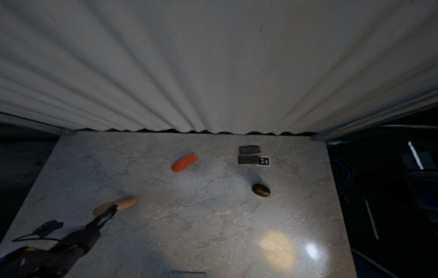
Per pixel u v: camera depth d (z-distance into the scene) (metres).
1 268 0.177
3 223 1.223
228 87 0.286
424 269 1.094
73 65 0.243
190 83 0.263
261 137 0.600
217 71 0.242
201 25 0.166
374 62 0.213
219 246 0.452
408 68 0.217
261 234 0.464
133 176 0.538
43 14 0.151
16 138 0.725
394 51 0.199
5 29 0.179
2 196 1.308
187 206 0.498
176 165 0.515
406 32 0.163
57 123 0.542
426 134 1.541
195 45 0.189
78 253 0.250
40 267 0.205
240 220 0.480
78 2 0.151
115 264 0.435
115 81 0.266
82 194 0.514
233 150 0.578
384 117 0.338
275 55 0.199
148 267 0.432
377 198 1.292
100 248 0.451
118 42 0.196
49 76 0.266
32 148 0.678
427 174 1.182
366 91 0.281
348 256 0.441
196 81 0.255
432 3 0.136
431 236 1.177
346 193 1.309
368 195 1.302
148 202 0.503
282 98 0.330
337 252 0.445
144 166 0.553
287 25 0.159
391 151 1.467
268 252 0.446
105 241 0.458
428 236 1.177
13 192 1.322
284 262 0.436
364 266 0.845
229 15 0.153
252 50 0.190
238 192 0.515
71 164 0.557
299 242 0.456
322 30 0.172
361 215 1.239
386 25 0.162
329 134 0.532
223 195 0.511
